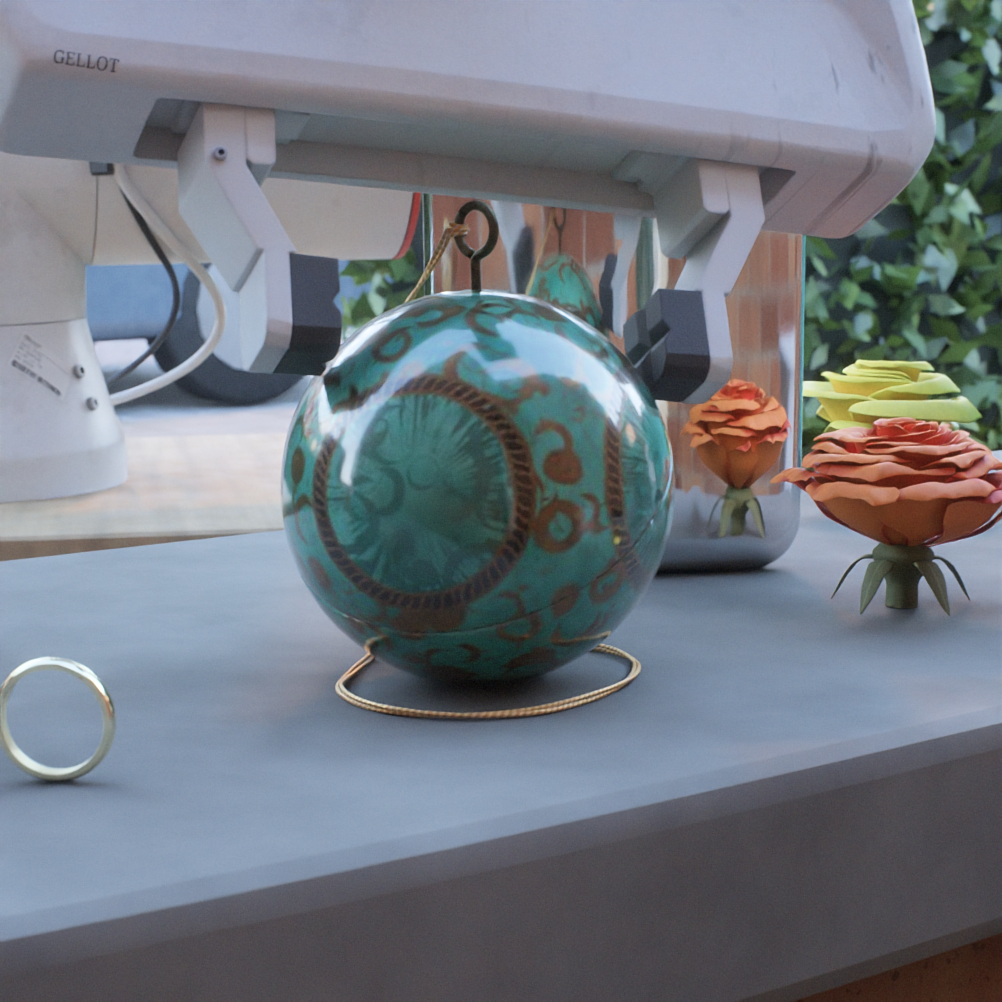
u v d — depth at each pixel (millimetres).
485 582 391
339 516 397
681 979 355
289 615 497
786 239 537
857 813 376
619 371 408
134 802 344
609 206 456
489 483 387
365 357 403
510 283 532
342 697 414
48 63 387
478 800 346
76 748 378
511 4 428
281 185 929
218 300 978
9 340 906
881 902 383
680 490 539
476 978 330
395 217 954
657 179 454
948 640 464
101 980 291
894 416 636
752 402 540
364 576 397
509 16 427
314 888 312
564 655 411
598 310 531
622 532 399
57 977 287
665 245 453
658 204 457
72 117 403
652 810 349
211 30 400
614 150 449
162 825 331
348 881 315
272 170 430
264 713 404
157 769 364
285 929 308
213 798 347
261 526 830
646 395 413
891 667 439
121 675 435
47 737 385
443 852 325
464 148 443
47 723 395
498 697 416
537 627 399
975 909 399
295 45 406
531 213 529
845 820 374
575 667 442
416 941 322
